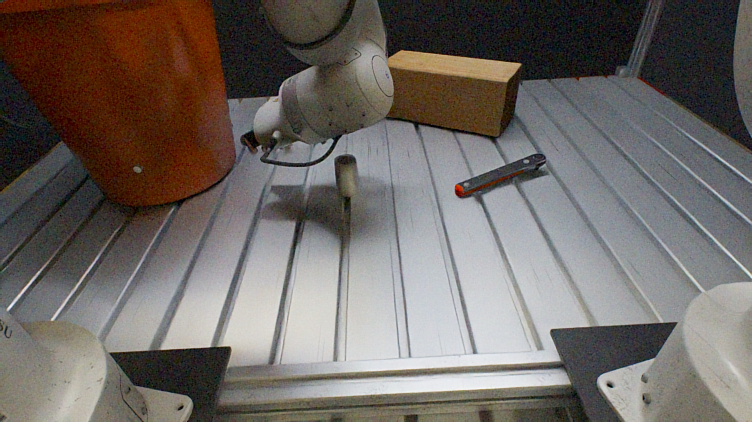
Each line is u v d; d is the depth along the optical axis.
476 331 0.361
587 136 0.620
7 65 0.422
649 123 0.641
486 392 0.288
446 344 0.352
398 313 0.396
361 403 0.293
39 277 0.451
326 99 0.405
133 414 0.243
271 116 0.449
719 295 0.241
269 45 0.755
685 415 0.215
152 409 0.278
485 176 0.526
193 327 0.381
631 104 0.697
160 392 0.288
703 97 0.638
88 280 0.449
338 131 0.437
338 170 0.510
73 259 0.465
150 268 0.447
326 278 0.420
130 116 0.448
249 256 0.453
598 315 0.367
